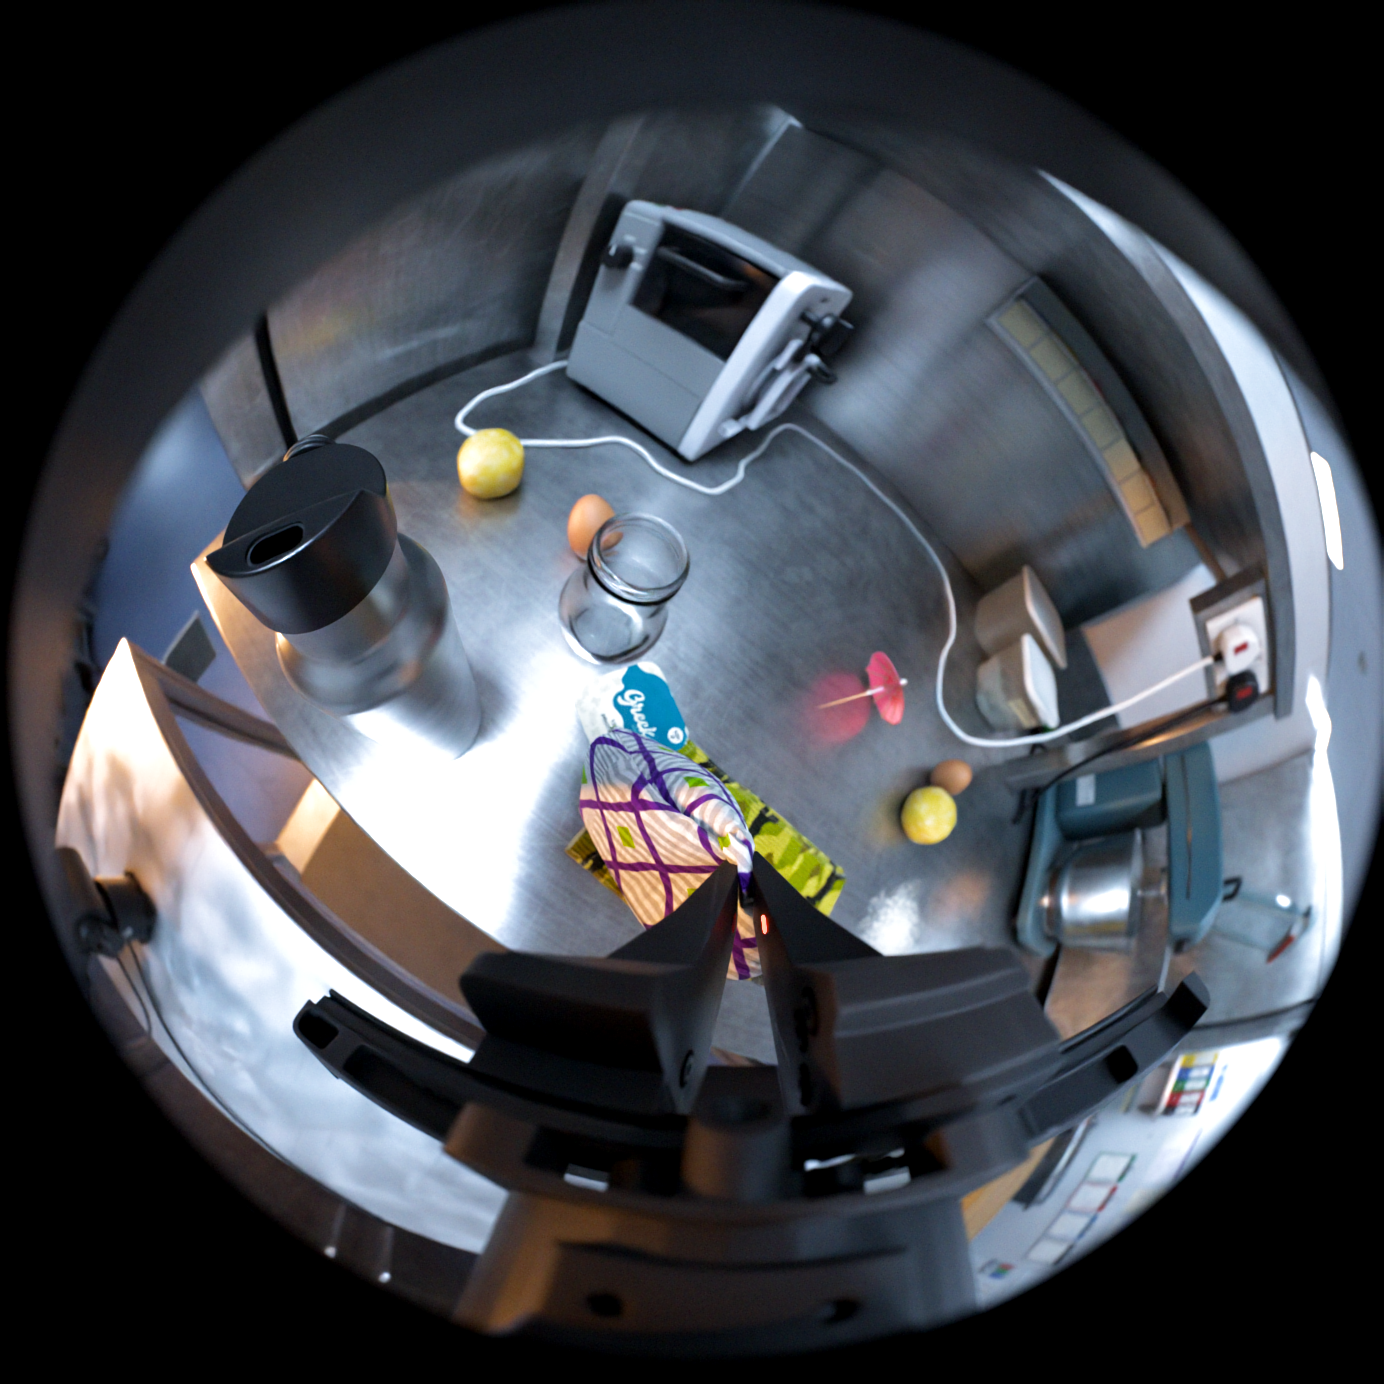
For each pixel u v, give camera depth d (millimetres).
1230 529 144
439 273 203
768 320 247
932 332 393
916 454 568
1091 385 239
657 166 216
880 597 495
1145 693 259
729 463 456
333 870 565
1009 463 476
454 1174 110
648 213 191
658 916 130
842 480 561
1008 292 270
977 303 314
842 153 196
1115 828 431
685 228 198
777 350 303
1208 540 229
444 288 225
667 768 161
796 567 439
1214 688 199
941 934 370
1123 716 637
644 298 288
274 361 131
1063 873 421
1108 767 367
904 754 423
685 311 335
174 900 89
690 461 428
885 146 131
